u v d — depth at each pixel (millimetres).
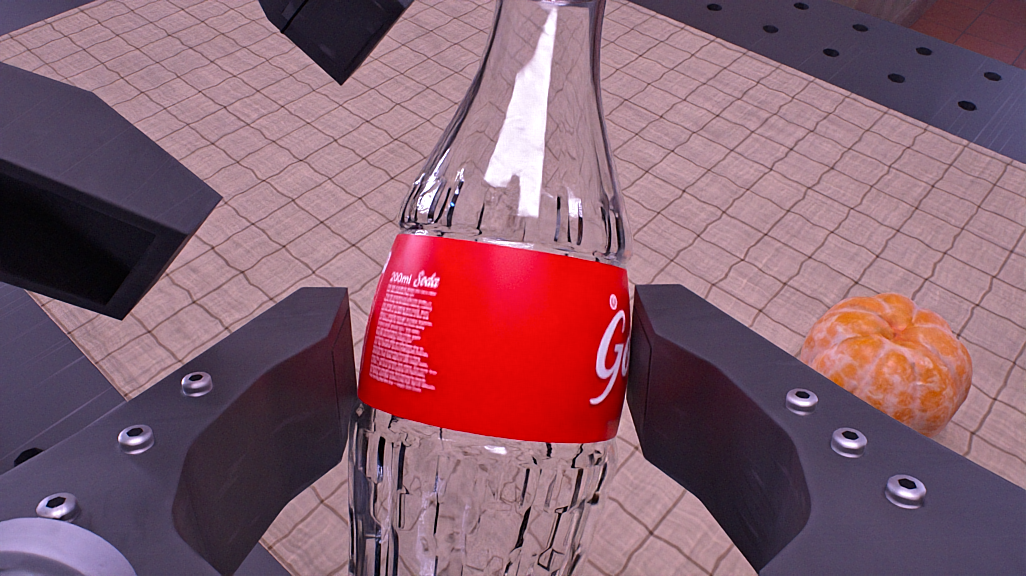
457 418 124
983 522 84
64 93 93
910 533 82
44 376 361
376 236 428
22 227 105
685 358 121
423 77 538
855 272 415
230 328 382
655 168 473
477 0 616
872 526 83
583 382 129
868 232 437
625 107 517
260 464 116
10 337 377
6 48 556
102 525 84
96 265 110
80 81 529
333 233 429
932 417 304
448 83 534
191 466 97
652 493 324
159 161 98
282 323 129
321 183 459
